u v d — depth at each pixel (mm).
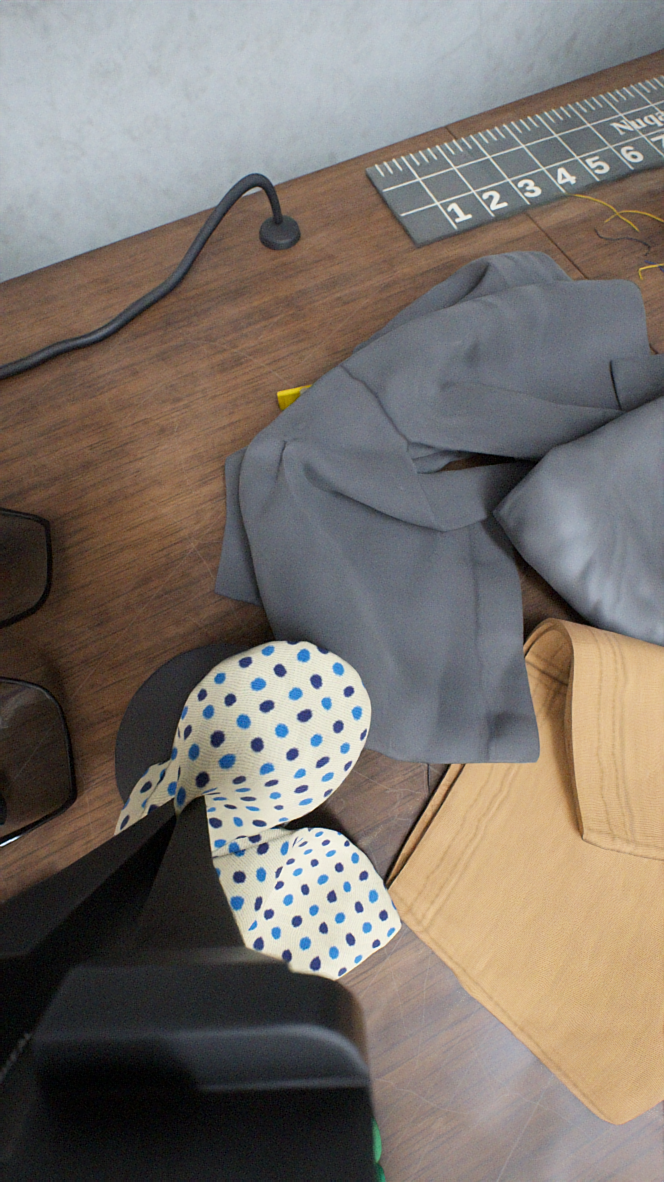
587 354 222
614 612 173
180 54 225
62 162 239
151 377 233
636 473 175
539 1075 145
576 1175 138
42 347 241
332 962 145
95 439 222
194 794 101
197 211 287
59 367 236
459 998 152
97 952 74
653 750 158
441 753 165
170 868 78
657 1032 136
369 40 253
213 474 215
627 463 172
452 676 179
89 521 209
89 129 233
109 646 191
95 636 192
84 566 202
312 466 175
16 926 64
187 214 286
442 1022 150
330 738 115
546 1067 146
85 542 205
